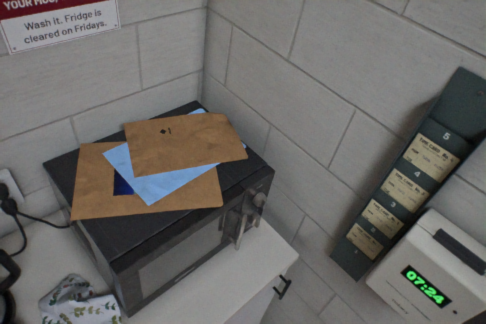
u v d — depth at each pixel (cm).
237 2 87.4
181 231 76.5
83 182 81.1
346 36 69.0
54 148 90.8
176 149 92.2
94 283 92.0
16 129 80.4
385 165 75.1
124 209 77.8
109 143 90.5
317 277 113.2
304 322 133.0
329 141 84.2
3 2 63.4
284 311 141.9
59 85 81.0
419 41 59.3
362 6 64.1
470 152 59.7
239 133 111.4
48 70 77.1
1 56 68.9
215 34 99.3
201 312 91.0
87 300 82.2
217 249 99.4
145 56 92.8
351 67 71.1
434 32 57.0
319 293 116.4
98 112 93.4
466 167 62.4
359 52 68.4
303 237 109.5
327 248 102.7
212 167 90.1
